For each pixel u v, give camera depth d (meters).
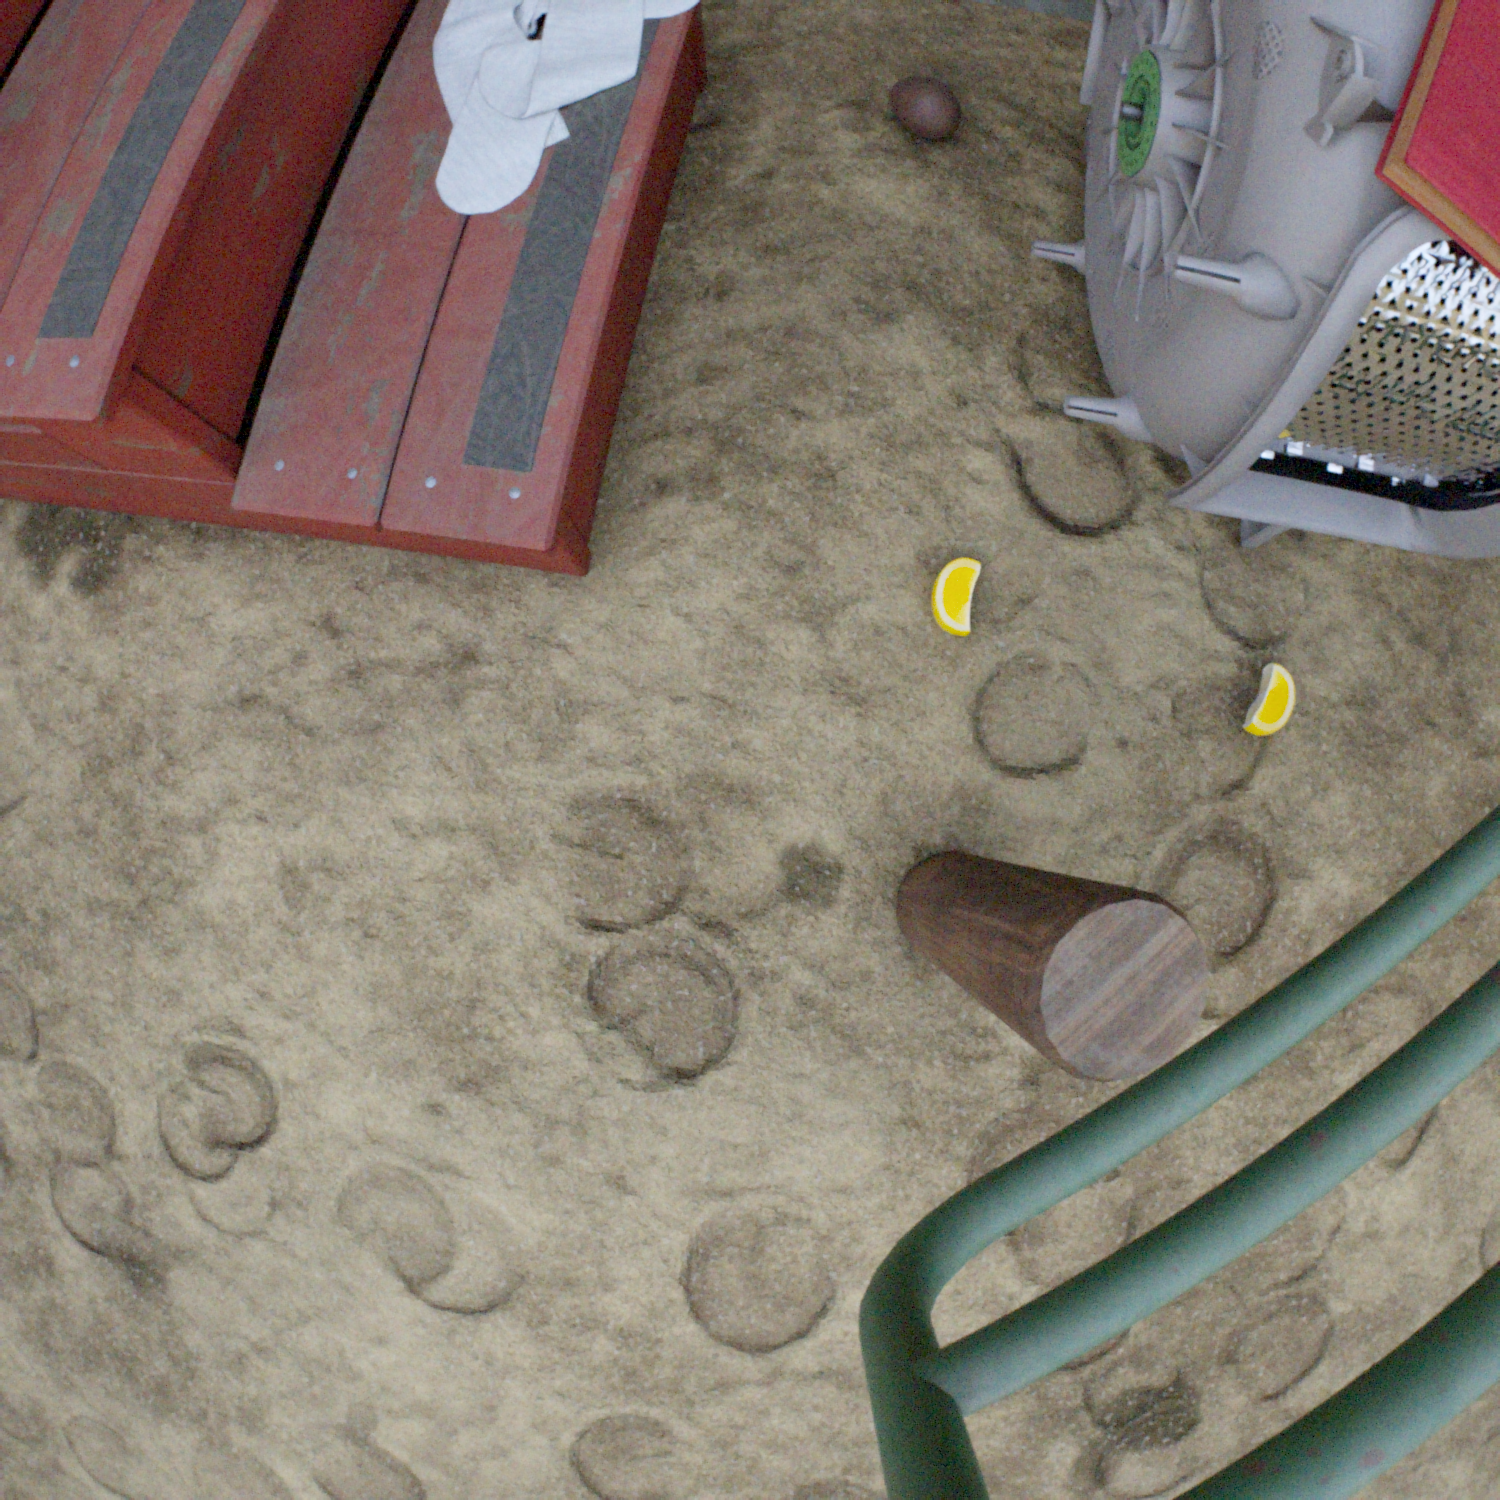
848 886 0.800
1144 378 0.633
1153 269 0.611
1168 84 0.541
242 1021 0.781
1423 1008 0.787
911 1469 0.326
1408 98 0.348
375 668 0.818
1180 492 0.638
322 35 0.592
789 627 0.824
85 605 0.824
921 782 0.810
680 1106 0.778
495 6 0.677
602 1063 0.782
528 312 0.659
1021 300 0.861
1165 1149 0.774
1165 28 0.557
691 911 0.797
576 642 0.822
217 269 0.566
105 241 0.472
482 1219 0.763
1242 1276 0.757
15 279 0.472
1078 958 0.382
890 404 0.847
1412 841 0.805
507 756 0.810
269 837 0.800
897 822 0.806
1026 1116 0.778
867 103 0.887
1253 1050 0.570
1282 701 0.797
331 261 0.667
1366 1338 0.745
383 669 0.818
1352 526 0.694
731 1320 0.755
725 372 0.850
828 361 0.852
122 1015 0.778
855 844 0.804
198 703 0.813
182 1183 0.760
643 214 0.775
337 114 0.655
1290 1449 0.232
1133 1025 0.379
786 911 0.798
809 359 0.852
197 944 0.788
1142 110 0.588
